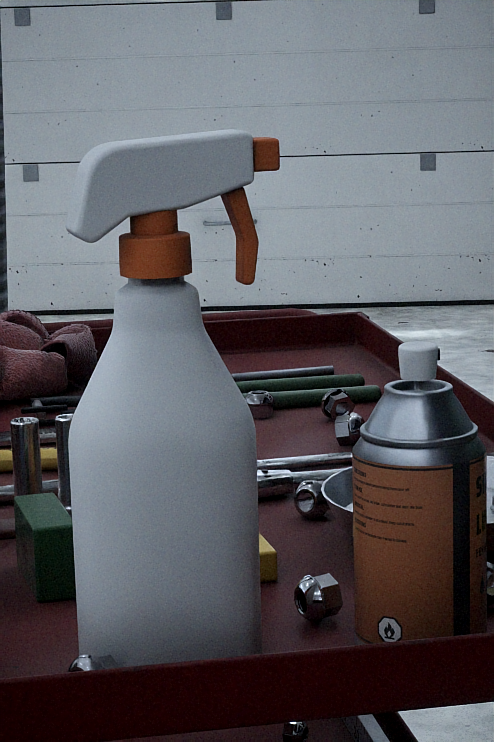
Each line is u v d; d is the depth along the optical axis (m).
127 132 6.782
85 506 0.786
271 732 1.598
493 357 5.835
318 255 6.860
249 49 6.702
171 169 0.771
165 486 0.778
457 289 6.871
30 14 6.699
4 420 1.347
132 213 0.770
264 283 6.889
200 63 6.719
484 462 0.819
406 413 0.808
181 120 6.766
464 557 0.814
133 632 0.789
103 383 0.781
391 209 6.814
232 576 0.799
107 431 0.773
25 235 6.877
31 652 0.849
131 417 0.773
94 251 6.882
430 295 6.879
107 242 6.874
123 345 0.781
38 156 6.811
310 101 6.736
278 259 6.866
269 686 0.758
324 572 0.958
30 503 0.960
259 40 6.694
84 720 0.745
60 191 6.837
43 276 6.909
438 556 0.808
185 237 0.779
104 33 6.706
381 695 0.768
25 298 6.930
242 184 0.784
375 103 6.731
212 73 6.725
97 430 0.775
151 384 0.776
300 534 1.029
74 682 0.741
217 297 6.906
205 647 0.799
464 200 6.798
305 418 1.323
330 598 0.872
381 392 1.372
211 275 6.889
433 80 6.706
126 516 0.778
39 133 6.793
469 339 6.165
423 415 0.806
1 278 1.717
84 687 0.742
